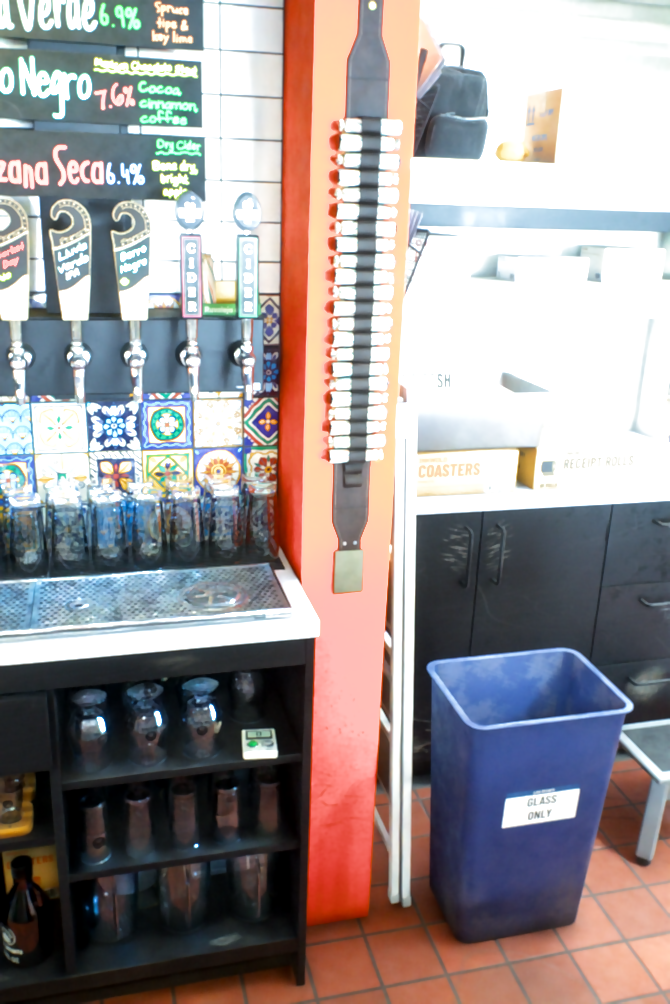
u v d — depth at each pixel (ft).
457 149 8.000
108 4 5.094
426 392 7.672
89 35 5.122
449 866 7.006
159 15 5.175
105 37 5.145
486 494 7.919
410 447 6.014
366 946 6.958
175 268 5.997
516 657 7.210
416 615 8.122
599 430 8.640
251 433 6.503
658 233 9.593
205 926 6.500
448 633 8.272
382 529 6.127
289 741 6.095
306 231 5.414
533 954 6.937
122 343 5.647
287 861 6.682
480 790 6.440
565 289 8.611
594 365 9.921
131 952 6.258
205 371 5.835
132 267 5.266
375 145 5.175
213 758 5.885
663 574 8.666
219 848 6.107
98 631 5.256
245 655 5.577
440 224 8.101
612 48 24.211
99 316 5.582
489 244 9.169
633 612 8.727
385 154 5.239
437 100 7.913
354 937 7.038
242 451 6.535
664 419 12.346
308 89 5.183
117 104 5.271
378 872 7.721
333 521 6.002
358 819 6.895
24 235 5.067
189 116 5.389
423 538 7.880
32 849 6.505
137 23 5.160
